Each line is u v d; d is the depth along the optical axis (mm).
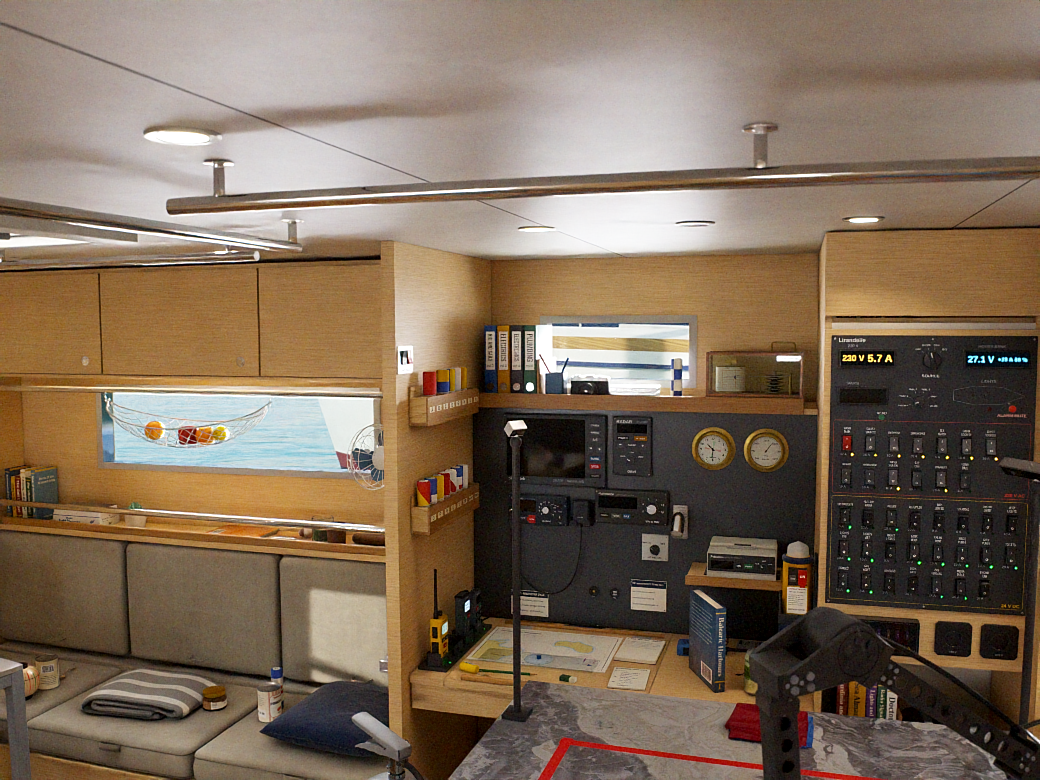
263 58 758
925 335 2140
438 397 2613
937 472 2141
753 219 1969
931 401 2141
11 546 3558
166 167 1276
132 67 775
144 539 3389
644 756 1946
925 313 2136
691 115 980
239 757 2708
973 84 838
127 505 3652
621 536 2941
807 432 2752
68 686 3222
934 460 2148
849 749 1962
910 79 825
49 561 3504
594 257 3108
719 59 769
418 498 2583
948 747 1958
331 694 2899
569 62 779
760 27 683
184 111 942
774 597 2816
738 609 2851
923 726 2066
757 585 2624
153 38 697
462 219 1960
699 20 668
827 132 1063
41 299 3343
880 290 2161
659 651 2725
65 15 638
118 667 3445
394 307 2458
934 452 2147
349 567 3131
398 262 2474
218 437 3166
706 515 2858
